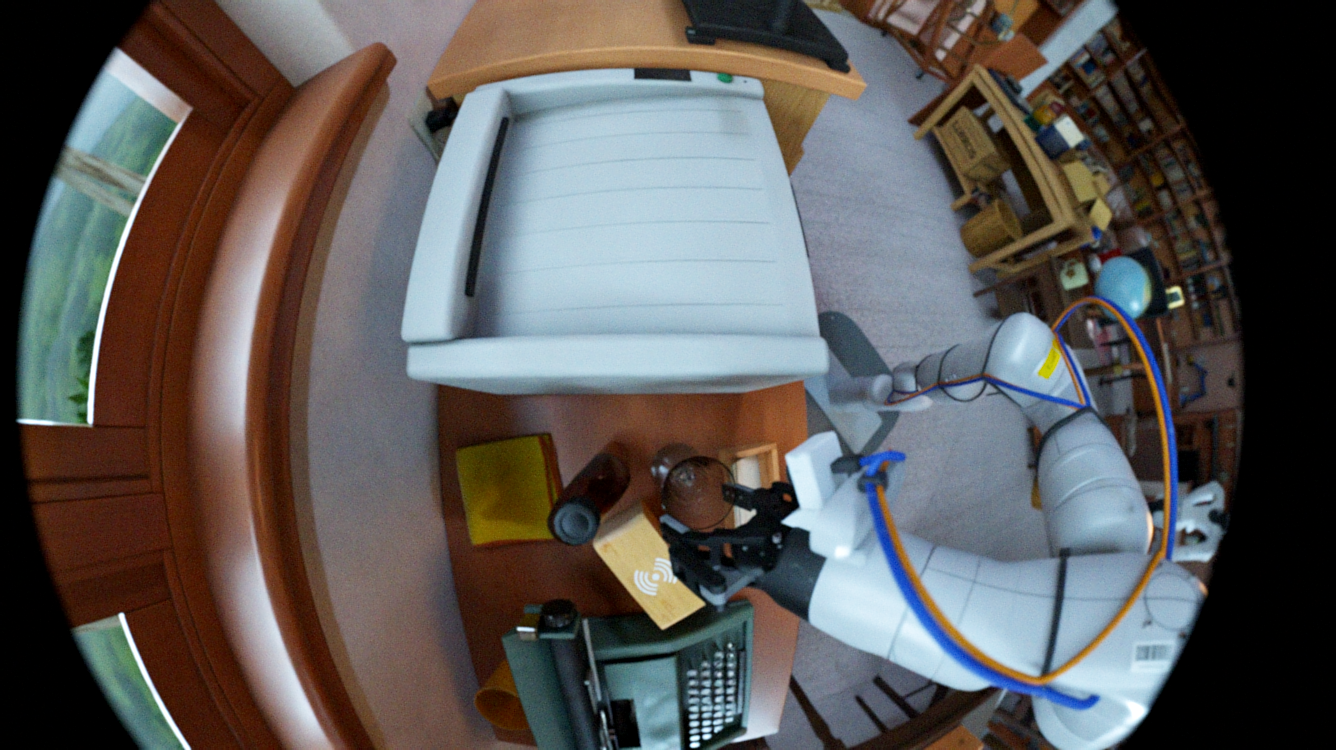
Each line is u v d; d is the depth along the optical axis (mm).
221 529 109
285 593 118
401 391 347
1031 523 1033
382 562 266
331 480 220
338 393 242
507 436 419
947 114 1117
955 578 86
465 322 243
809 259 1209
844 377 841
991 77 618
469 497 387
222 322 128
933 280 1208
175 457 103
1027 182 853
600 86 266
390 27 192
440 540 392
